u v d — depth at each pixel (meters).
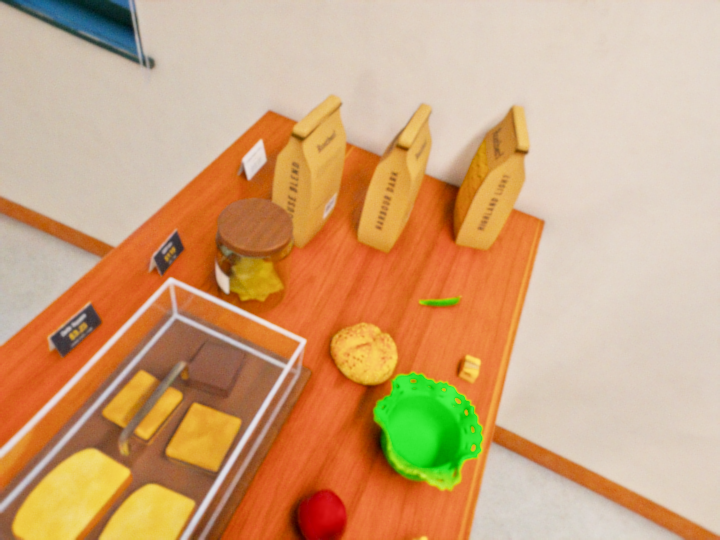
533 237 1.082
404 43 1.001
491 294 0.957
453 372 0.833
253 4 1.073
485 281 0.976
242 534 0.635
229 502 0.638
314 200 0.874
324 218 0.969
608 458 1.591
